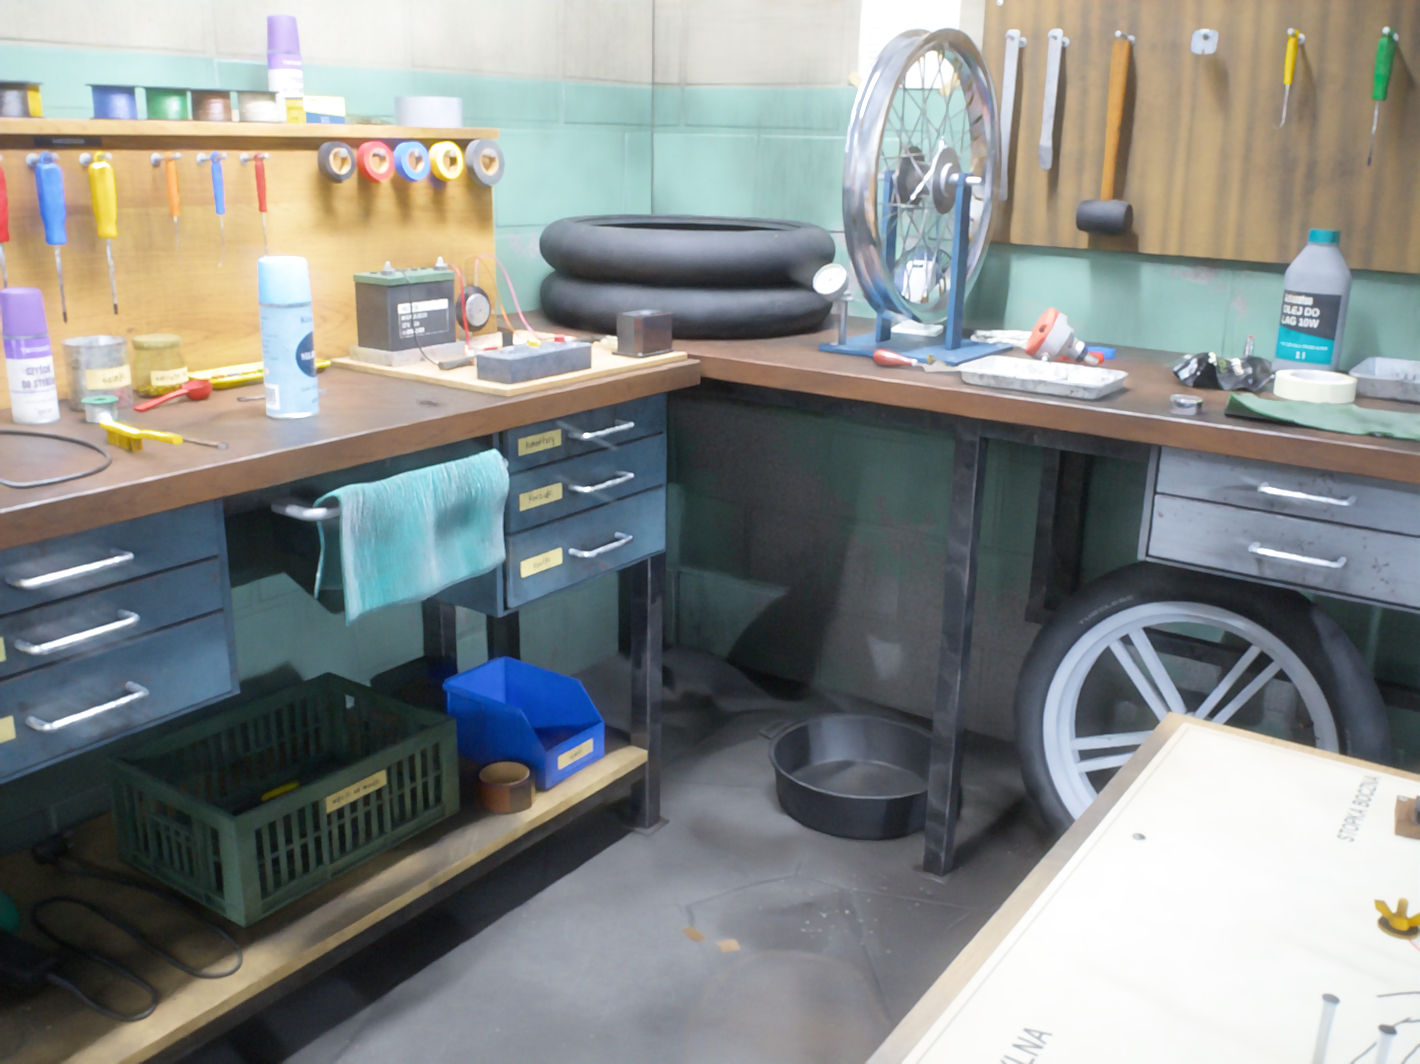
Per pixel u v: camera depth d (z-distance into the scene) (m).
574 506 1.974
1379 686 1.968
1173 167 2.264
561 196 2.681
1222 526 1.793
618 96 2.769
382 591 1.561
